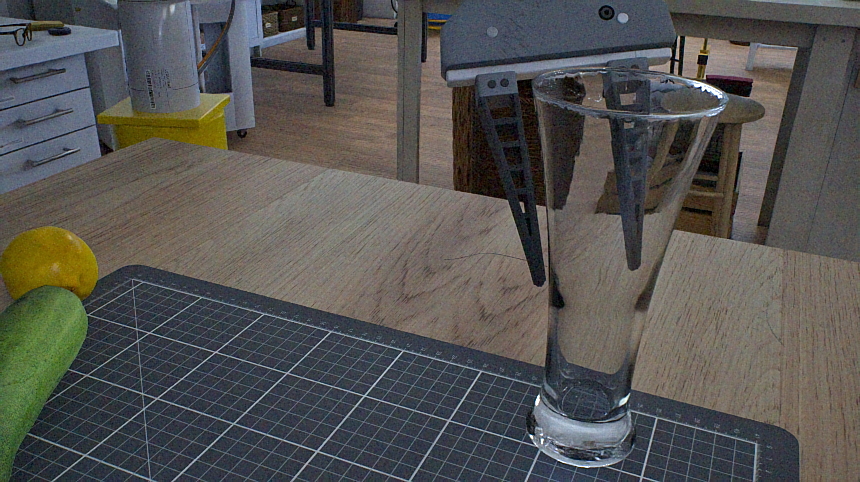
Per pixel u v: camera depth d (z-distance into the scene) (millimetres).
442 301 521
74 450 371
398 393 419
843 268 584
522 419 402
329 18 4161
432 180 3314
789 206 2118
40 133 2196
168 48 994
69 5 4166
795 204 2110
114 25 3208
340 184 719
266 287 532
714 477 365
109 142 3401
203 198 678
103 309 493
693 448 384
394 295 527
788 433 397
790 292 546
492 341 476
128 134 1010
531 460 373
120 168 743
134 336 465
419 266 568
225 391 417
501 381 432
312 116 4179
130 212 646
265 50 5793
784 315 516
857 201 2164
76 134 2316
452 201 688
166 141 824
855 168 2133
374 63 5472
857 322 510
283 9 6355
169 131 1006
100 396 410
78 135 2324
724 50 6294
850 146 2116
